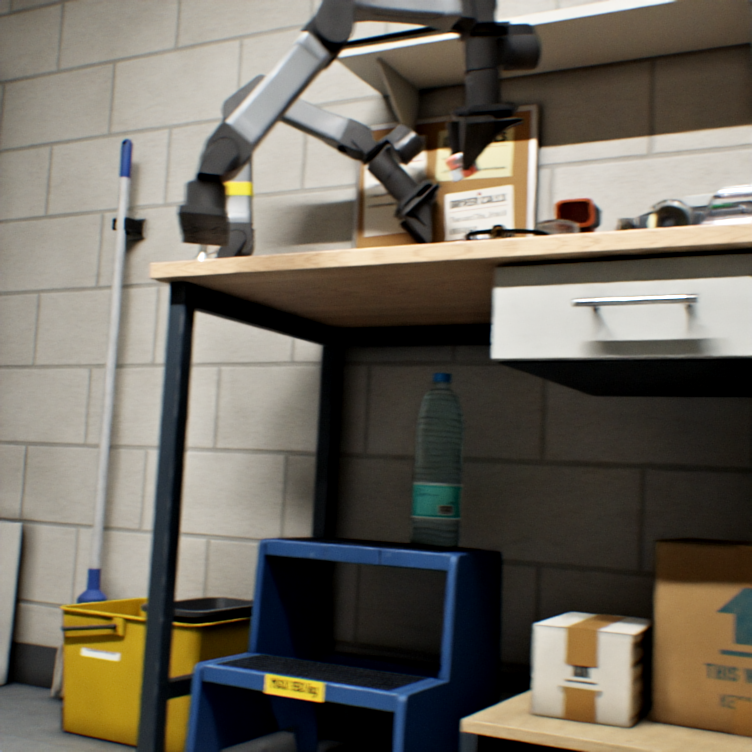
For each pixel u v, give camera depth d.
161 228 2.611
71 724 2.169
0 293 2.851
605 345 1.457
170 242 2.592
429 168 2.254
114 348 2.556
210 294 1.892
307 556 1.899
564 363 1.511
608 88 2.103
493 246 1.523
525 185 2.145
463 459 2.162
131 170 2.679
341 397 2.315
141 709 1.763
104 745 2.092
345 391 2.312
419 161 2.266
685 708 1.550
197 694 1.770
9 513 2.744
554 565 2.047
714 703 1.530
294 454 2.355
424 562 1.790
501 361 1.551
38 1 2.909
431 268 1.615
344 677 1.712
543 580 2.054
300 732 2.051
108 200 2.704
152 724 1.749
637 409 2.005
